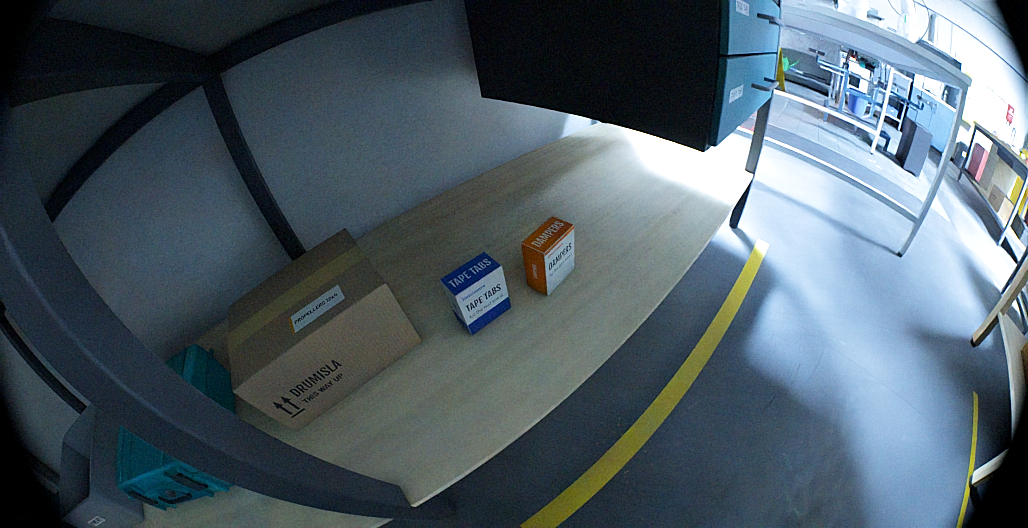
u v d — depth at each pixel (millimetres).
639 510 397
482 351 486
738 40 290
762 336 619
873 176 1081
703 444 467
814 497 263
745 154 1391
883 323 473
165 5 96
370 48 618
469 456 350
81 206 202
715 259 861
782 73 2614
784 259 794
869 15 1543
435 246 719
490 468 514
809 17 596
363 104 681
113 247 310
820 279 690
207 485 212
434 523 420
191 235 490
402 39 656
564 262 561
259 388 304
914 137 887
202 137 436
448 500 440
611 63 430
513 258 652
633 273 570
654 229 660
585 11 405
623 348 695
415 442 369
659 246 616
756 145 742
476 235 731
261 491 124
